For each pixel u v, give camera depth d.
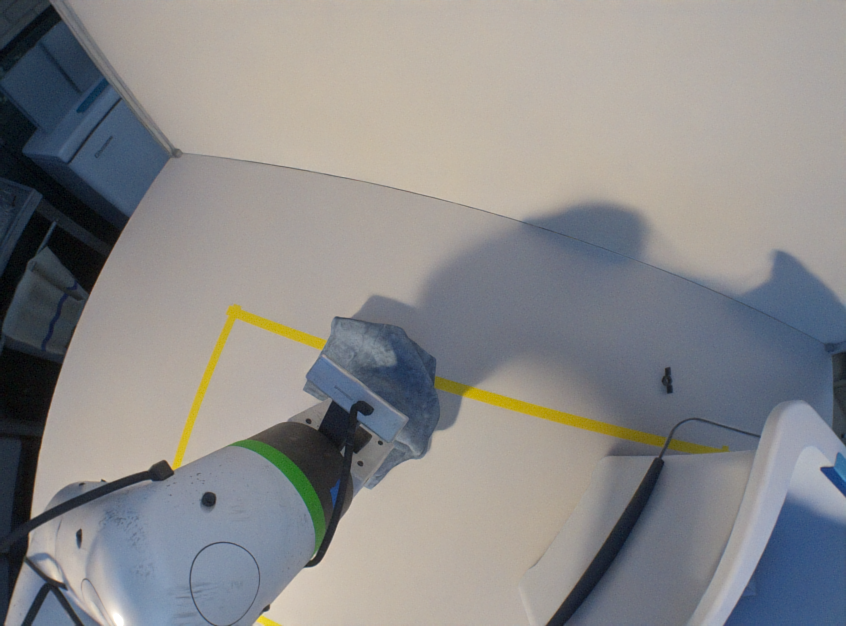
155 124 0.554
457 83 0.351
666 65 0.235
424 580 0.389
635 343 0.498
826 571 0.132
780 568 0.188
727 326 0.505
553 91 0.319
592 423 0.459
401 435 0.406
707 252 0.449
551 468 0.440
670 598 0.153
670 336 0.501
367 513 0.422
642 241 0.496
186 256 0.556
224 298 0.527
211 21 0.308
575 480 0.433
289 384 0.481
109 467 0.422
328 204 0.585
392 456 0.422
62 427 0.438
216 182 0.613
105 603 0.070
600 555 0.250
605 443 0.449
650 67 0.245
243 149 0.592
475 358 0.494
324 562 0.396
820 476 0.139
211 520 0.127
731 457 0.196
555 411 0.467
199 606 0.091
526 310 0.518
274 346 0.500
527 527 0.413
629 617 0.172
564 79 0.300
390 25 0.296
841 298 0.352
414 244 0.556
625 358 0.491
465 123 0.407
